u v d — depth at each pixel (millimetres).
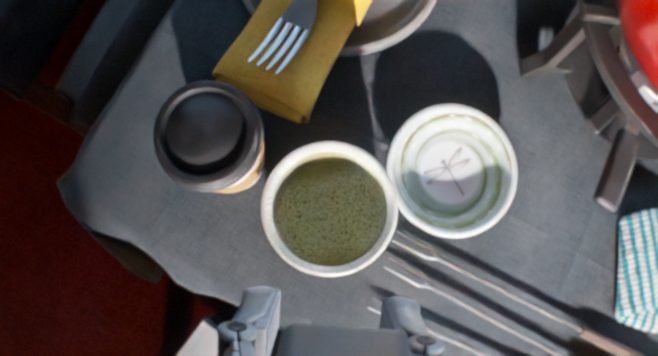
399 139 388
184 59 422
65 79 717
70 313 1122
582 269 396
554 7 430
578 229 401
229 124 303
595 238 400
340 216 397
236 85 386
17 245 1145
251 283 396
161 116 303
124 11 732
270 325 170
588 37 311
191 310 1126
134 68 423
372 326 391
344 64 421
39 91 628
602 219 402
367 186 394
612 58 304
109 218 404
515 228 401
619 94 301
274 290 195
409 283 396
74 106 712
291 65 386
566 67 398
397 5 417
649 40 251
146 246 403
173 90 419
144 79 420
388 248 400
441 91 418
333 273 327
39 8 543
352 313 392
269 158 410
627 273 380
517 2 430
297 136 412
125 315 1123
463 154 401
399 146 391
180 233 402
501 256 398
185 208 404
